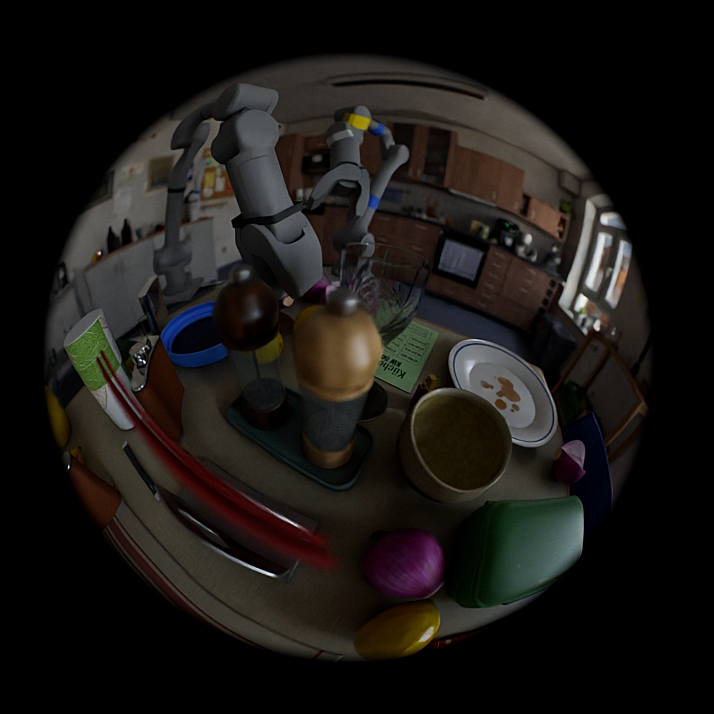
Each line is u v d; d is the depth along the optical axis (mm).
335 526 163
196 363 286
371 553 119
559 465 173
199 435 211
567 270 1610
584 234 1120
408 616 64
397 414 278
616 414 603
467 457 207
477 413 214
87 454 110
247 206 192
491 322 2342
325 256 2820
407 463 163
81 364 97
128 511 98
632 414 320
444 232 2034
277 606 84
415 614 65
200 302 454
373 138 1732
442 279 2371
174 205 286
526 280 1839
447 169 1692
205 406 244
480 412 210
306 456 208
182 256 427
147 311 274
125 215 941
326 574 122
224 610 61
